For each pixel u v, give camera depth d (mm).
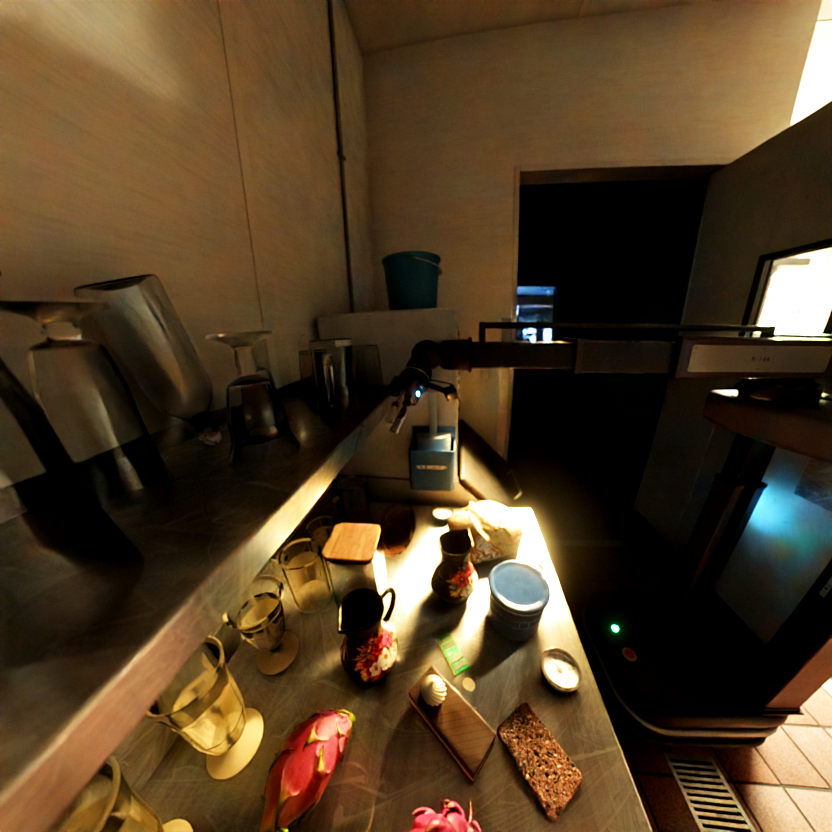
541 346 565
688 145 938
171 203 334
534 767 279
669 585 1039
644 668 806
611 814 243
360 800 265
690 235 1246
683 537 1185
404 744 312
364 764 294
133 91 273
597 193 2129
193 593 138
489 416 1474
